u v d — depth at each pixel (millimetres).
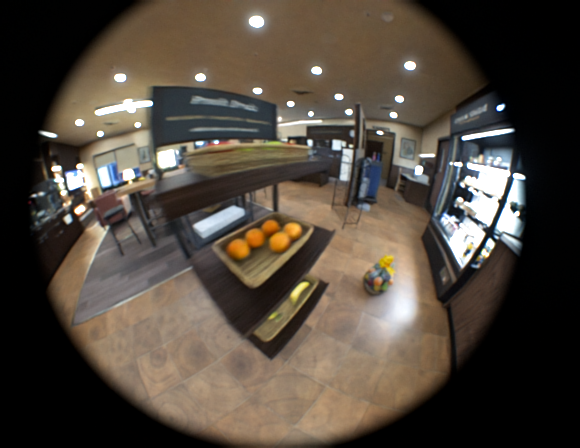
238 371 371
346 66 1251
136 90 977
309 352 503
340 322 675
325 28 569
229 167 223
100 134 1418
